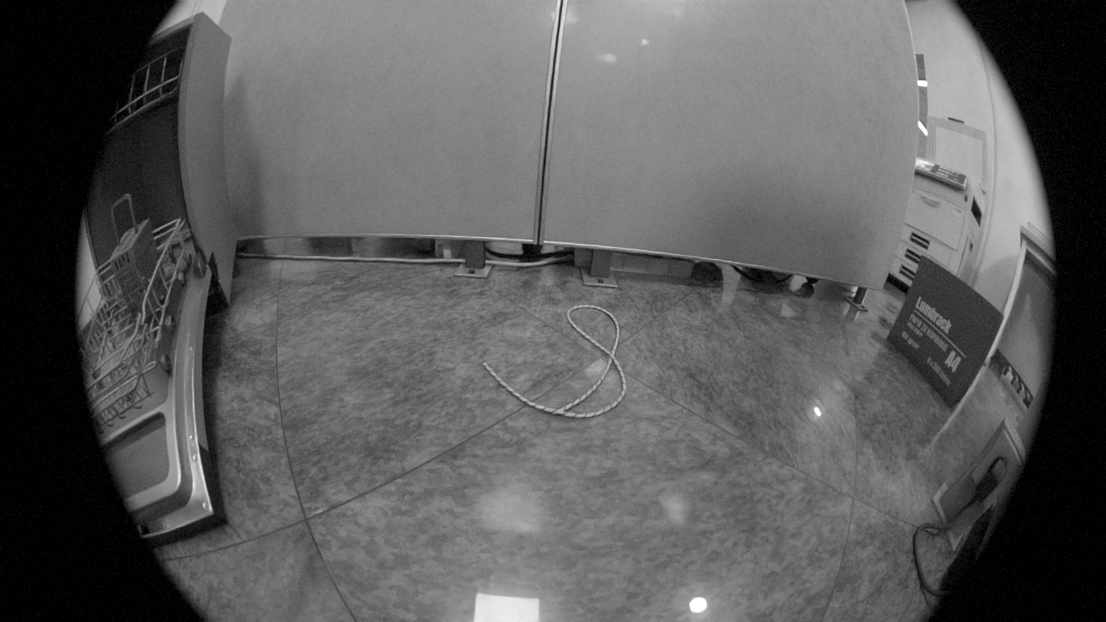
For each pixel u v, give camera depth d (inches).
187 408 4.74
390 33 14.38
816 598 3.75
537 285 23.25
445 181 20.81
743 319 21.52
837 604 3.00
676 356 16.76
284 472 6.74
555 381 14.22
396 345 14.98
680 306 22.45
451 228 22.61
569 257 27.81
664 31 15.51
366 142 18.65
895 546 3.66
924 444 7.91
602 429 11.83
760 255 24.29
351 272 22.19
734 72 16.72
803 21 12.91
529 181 21.16
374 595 4.33
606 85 17.83
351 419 10.12
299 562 4.06
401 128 18.49
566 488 9.24
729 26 14.68
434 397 12.27
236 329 12.61
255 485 5.54
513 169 20.68
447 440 10.40
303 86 15.03
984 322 6.74
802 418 12.15
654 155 20.34
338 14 12.18
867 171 19.46
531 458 10.26
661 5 14.34
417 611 4.35
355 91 16.39
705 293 25.15
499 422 11.63
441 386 12.94
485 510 8.08
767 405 13.19
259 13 8.25
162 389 3.78
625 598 5.59
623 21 15.25
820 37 13.37
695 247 23.90
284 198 19.79
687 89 17.76
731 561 6.31
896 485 6.57
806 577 4.77
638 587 5.92
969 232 19.43
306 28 11.93
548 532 7.65
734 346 18.07
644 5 14.44
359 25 13.36
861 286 26.17
